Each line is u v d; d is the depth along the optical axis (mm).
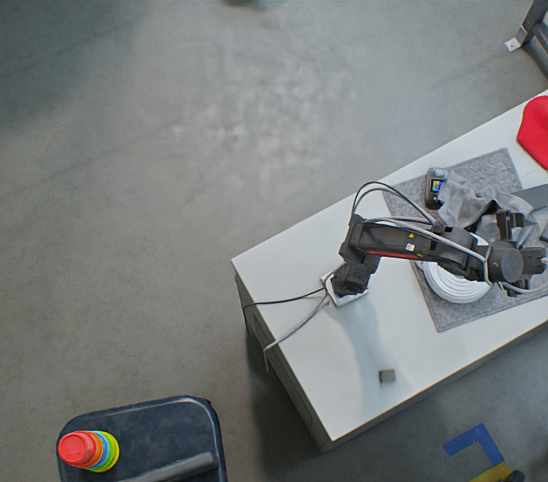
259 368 3139
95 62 3397
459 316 2415
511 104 3337
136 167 3305
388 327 2416
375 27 3412
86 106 3359
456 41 3395
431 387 2504
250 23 3423
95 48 3409
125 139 3329
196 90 3367
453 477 3050
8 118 3353
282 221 3252
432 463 3061
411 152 3302
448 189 2438
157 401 2657
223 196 3276
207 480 2600
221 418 3103
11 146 3329
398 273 2448
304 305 2432
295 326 2420
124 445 2625
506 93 3347
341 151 3307
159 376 3138
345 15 3424
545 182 2497
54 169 3307
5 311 3195
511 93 3346
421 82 3361
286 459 3070
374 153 3303
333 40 3403
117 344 3164
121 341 3166
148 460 2615
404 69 3373
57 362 3153
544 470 3050
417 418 3094
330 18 3422
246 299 2652
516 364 3129
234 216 3259
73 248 3242
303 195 3272
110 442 2558
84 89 3374
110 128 3339
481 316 2415
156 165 3305
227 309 3185
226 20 3427
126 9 3443
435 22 3413
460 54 3383
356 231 1993
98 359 3154
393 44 3396
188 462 2369
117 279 3215
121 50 3406
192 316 3182
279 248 2467
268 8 3435
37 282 3216
